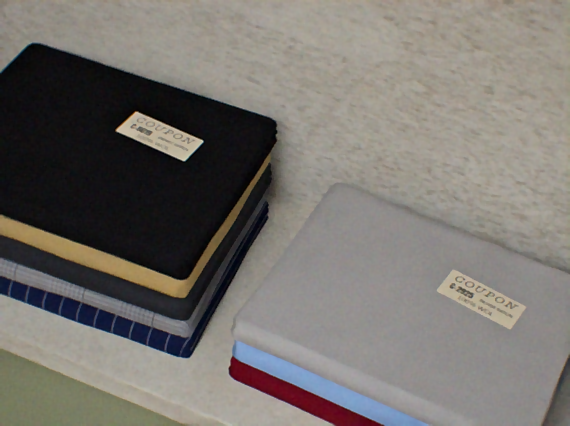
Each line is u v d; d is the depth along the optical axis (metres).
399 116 1.000
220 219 0.936
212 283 0.983
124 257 0.902
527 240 1.031
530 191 0.995
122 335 0.967
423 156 1.017
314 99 1.025
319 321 0.920
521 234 1.030
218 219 0.926
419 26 0.934
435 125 0.991
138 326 0.962
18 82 1.019
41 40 1.110
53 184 0.933
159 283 0.909
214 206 0.932
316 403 0.927
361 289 0.948
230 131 0.998
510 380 0.895
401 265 0.972
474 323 0.934
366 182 1.063
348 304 0.936
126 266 0.915
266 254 1.064
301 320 0.919
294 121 1.050
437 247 0.991
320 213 1.006
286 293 0.938
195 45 1.039
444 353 0.908
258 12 0.988
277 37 0.997
